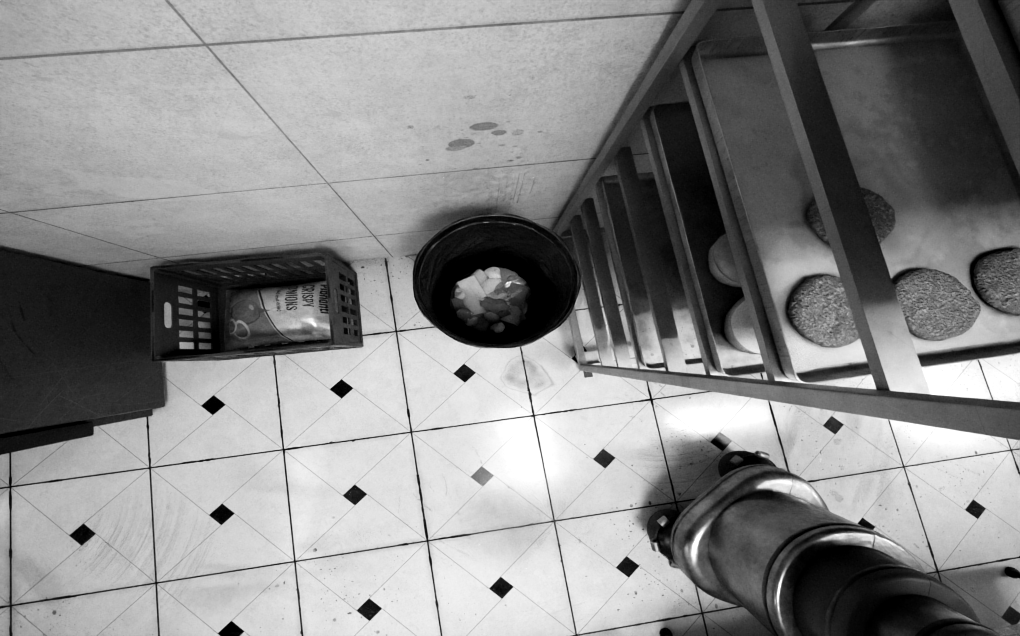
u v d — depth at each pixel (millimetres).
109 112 521
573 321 1227
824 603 750
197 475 1248
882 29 502
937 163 494
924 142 498
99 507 1220
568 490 1295
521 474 1296
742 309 555
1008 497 1363
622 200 870
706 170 616
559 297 955
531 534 1269
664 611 1252
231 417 1280
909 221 480
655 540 1167
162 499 1232
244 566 1214
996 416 237
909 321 447
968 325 450
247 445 1269
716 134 475
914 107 505
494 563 1250
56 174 645
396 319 1355
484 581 1240
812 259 466
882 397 303
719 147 475
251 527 1232
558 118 663
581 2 442
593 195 1036
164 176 691
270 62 472
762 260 462
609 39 502
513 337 1221
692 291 587
